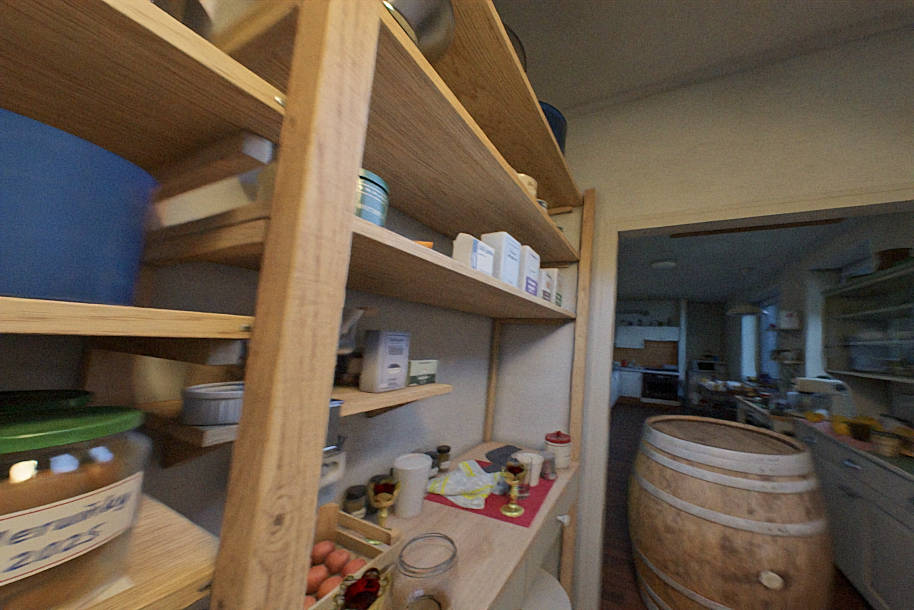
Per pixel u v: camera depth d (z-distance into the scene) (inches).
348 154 9.30
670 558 43.34
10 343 12.52
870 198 33.72
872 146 34.24
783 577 37.37
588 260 44.61
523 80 25.22
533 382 47.79
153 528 9.65
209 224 12.01
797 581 37.37
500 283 22.62
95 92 8.66
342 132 9.10
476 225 33.97
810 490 40.87
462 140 19.56
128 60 7.56
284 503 8.03
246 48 12.88
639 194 44.23
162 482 16.60
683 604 42.26
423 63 14.51
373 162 22.51
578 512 42.91
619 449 123.29
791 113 37.72
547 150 34.23
